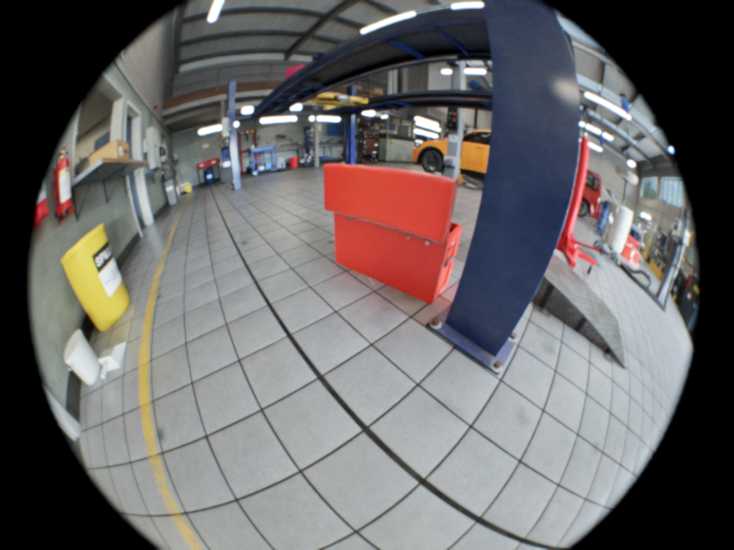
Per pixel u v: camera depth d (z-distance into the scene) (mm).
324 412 471
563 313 697
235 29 1818
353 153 4605
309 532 203
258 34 2609
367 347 654
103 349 418
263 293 857
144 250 1320
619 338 518
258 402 473
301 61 5115
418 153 4987
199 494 202
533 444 328
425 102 2453
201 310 743
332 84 1725
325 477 330
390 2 1763
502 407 450
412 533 204
